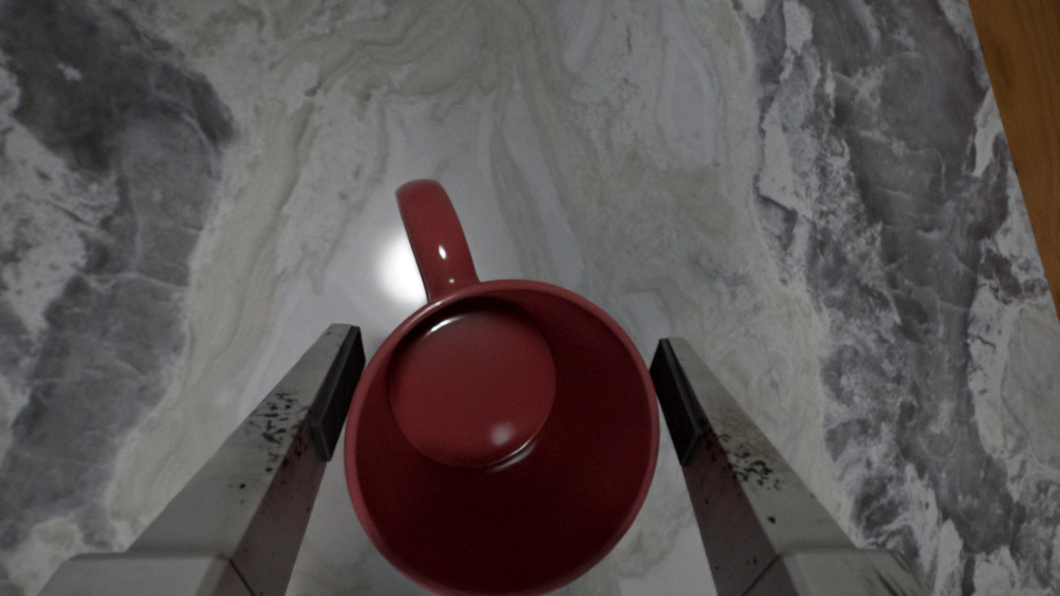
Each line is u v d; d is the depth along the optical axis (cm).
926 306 27.4
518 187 21.6
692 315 23.6
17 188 17.1
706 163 24.1
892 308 26.8
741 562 8.6
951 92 28.3
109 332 17.6
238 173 18.8
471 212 21.1
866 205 26.5
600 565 22.0
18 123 17.1
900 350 26.8
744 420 10.2
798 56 25.7
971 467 27.8
